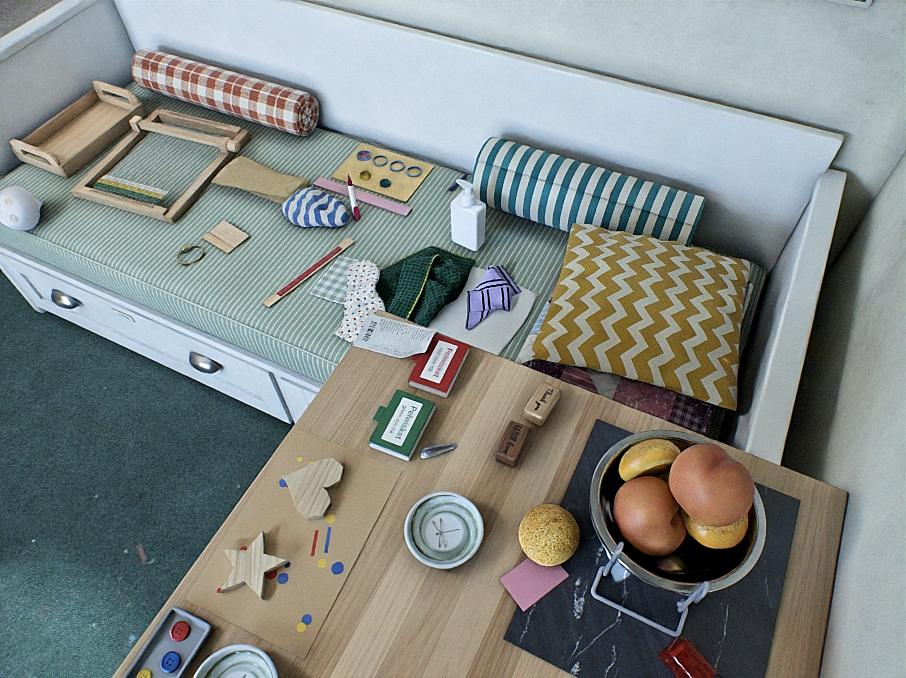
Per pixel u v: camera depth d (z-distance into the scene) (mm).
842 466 905
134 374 1870
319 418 922
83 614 1487
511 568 794
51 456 1723
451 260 1467
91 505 1640
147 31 1876
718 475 697
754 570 784
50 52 1740
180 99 1850
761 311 1420
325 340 1378
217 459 1708
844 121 1237
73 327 1976
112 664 1424
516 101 1485
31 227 1582
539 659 734
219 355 1579
